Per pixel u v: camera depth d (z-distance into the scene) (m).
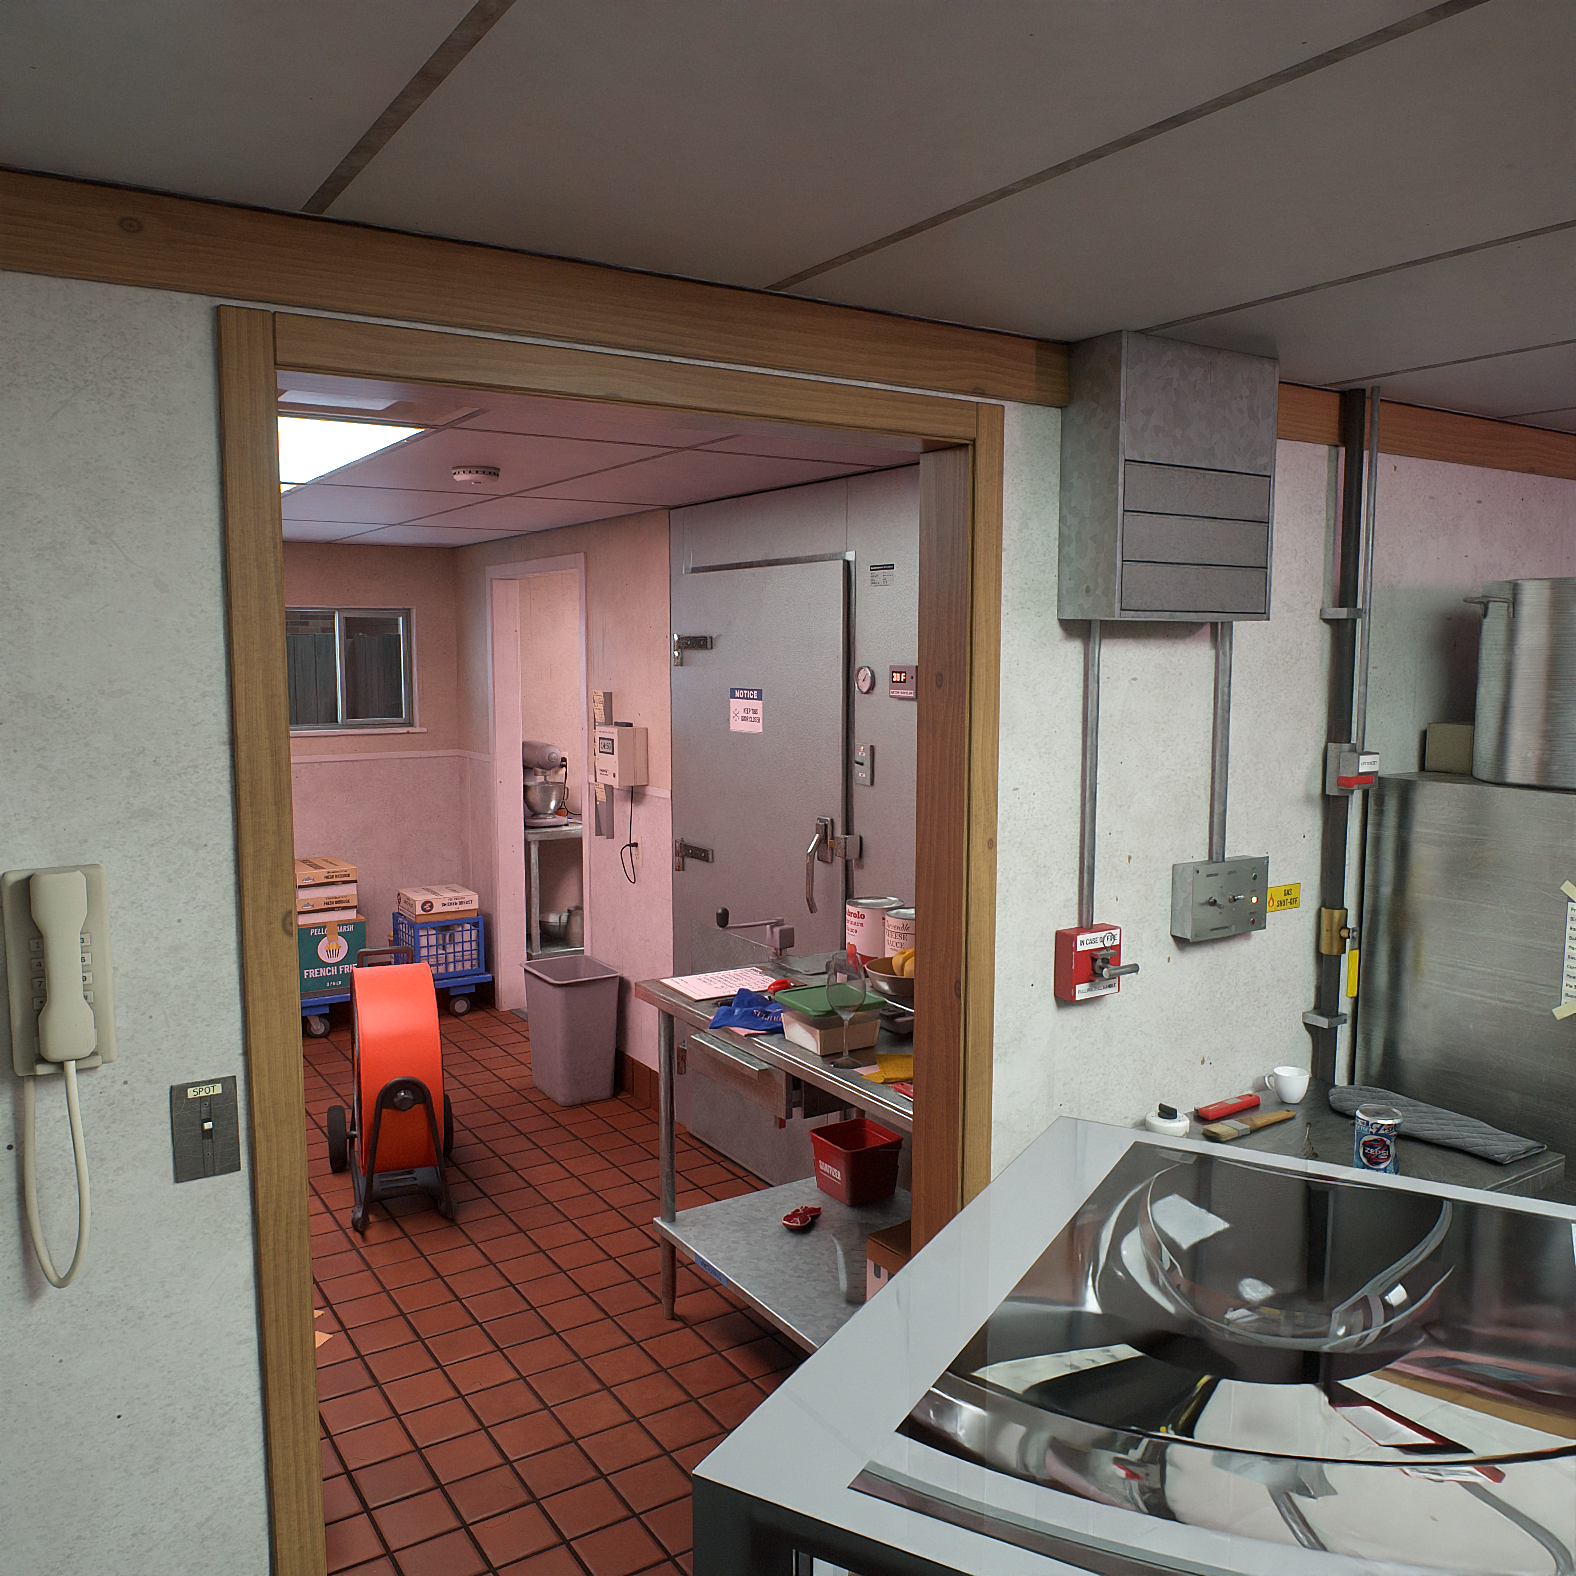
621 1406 3.065
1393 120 1.206
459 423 2.894
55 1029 1.372
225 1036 1.532
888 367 1.932
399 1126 3.922
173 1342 1.530
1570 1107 2.342
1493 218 1.482
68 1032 1.378
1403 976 2.603
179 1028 1.504
